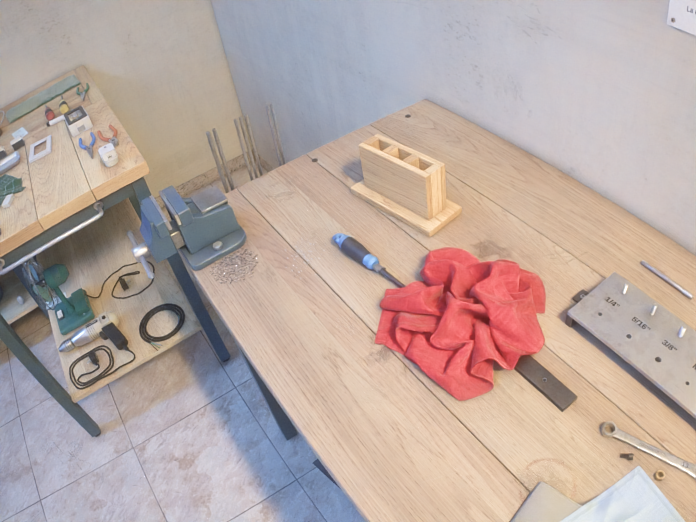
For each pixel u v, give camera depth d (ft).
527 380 2.304
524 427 2.150
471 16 3.282
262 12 6.004
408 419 2.268
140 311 6.118
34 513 5.031
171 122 8.081
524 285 2.596
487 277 2.535
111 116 5.130
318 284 2.916
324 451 2.212
